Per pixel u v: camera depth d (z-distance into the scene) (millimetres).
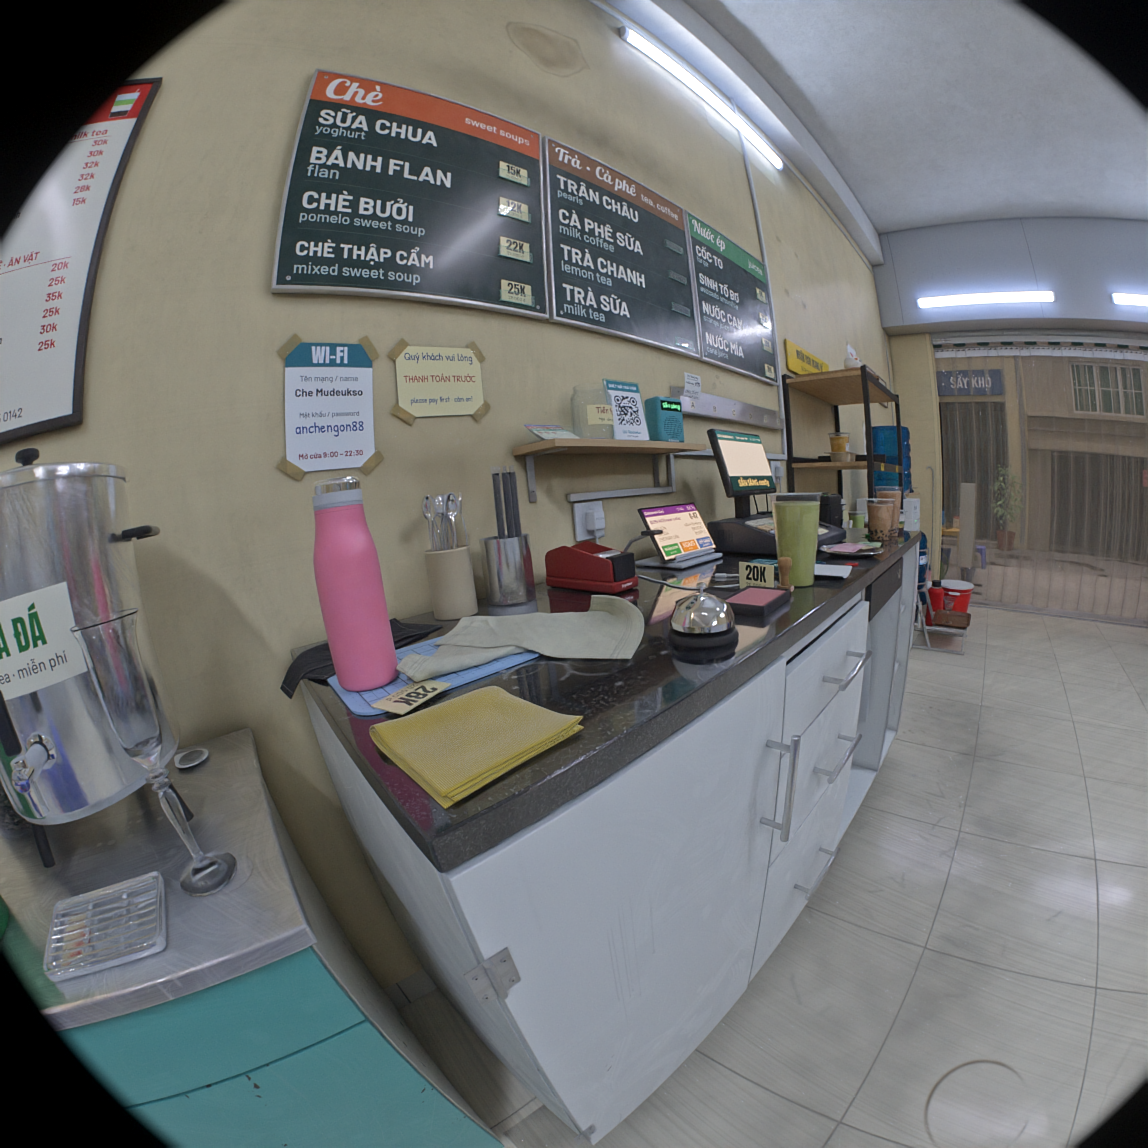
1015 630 2693
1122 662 1859
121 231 271
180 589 473
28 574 171
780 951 890
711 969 559
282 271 483
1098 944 543
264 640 576
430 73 529
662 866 408
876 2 658
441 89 563
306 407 578
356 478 416
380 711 393
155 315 367
